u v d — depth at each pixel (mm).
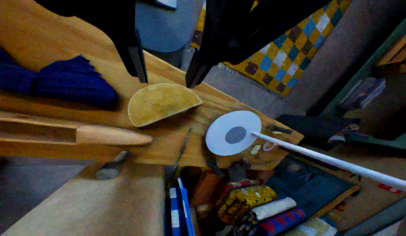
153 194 284
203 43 64
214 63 67
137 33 55
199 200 463
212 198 464
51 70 114
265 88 891
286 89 976
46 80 101
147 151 212
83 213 204
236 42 62
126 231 194
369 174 113
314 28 769
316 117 895
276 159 440
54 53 114
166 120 193
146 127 187
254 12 53
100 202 231
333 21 794
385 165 980
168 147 224
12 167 569
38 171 620
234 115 221
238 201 423
